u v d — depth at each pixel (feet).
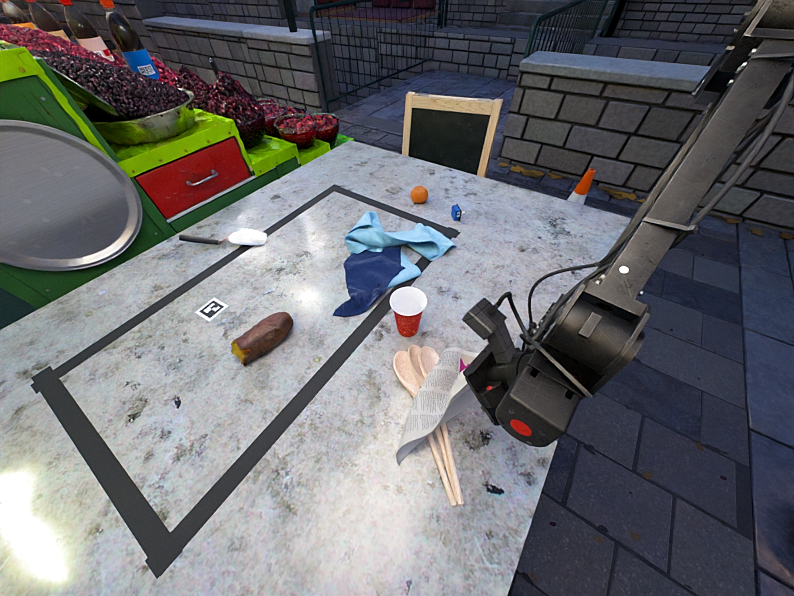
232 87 4.019
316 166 4.014
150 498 1.580
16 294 2.843
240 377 2.022
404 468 1.637
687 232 0.869
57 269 2.937
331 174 3.855
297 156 4.744
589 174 6.026
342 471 1.636
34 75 2.383
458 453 1.677
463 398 1.866
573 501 3.654
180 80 4.333
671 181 0.928
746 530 3.435
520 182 8.635
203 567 1.394
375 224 3.089
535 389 0.974
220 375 2.036
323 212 3.291
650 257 0.899
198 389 1.974
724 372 4.681
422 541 1.432
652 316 5.418
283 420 1.825
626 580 3.188
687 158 0.928
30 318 2.418
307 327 2.278
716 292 5.740
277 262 2.774
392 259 2.730
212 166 3.784
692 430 4.142
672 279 5.994
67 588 1.361
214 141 3.658
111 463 1.696
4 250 2.629
